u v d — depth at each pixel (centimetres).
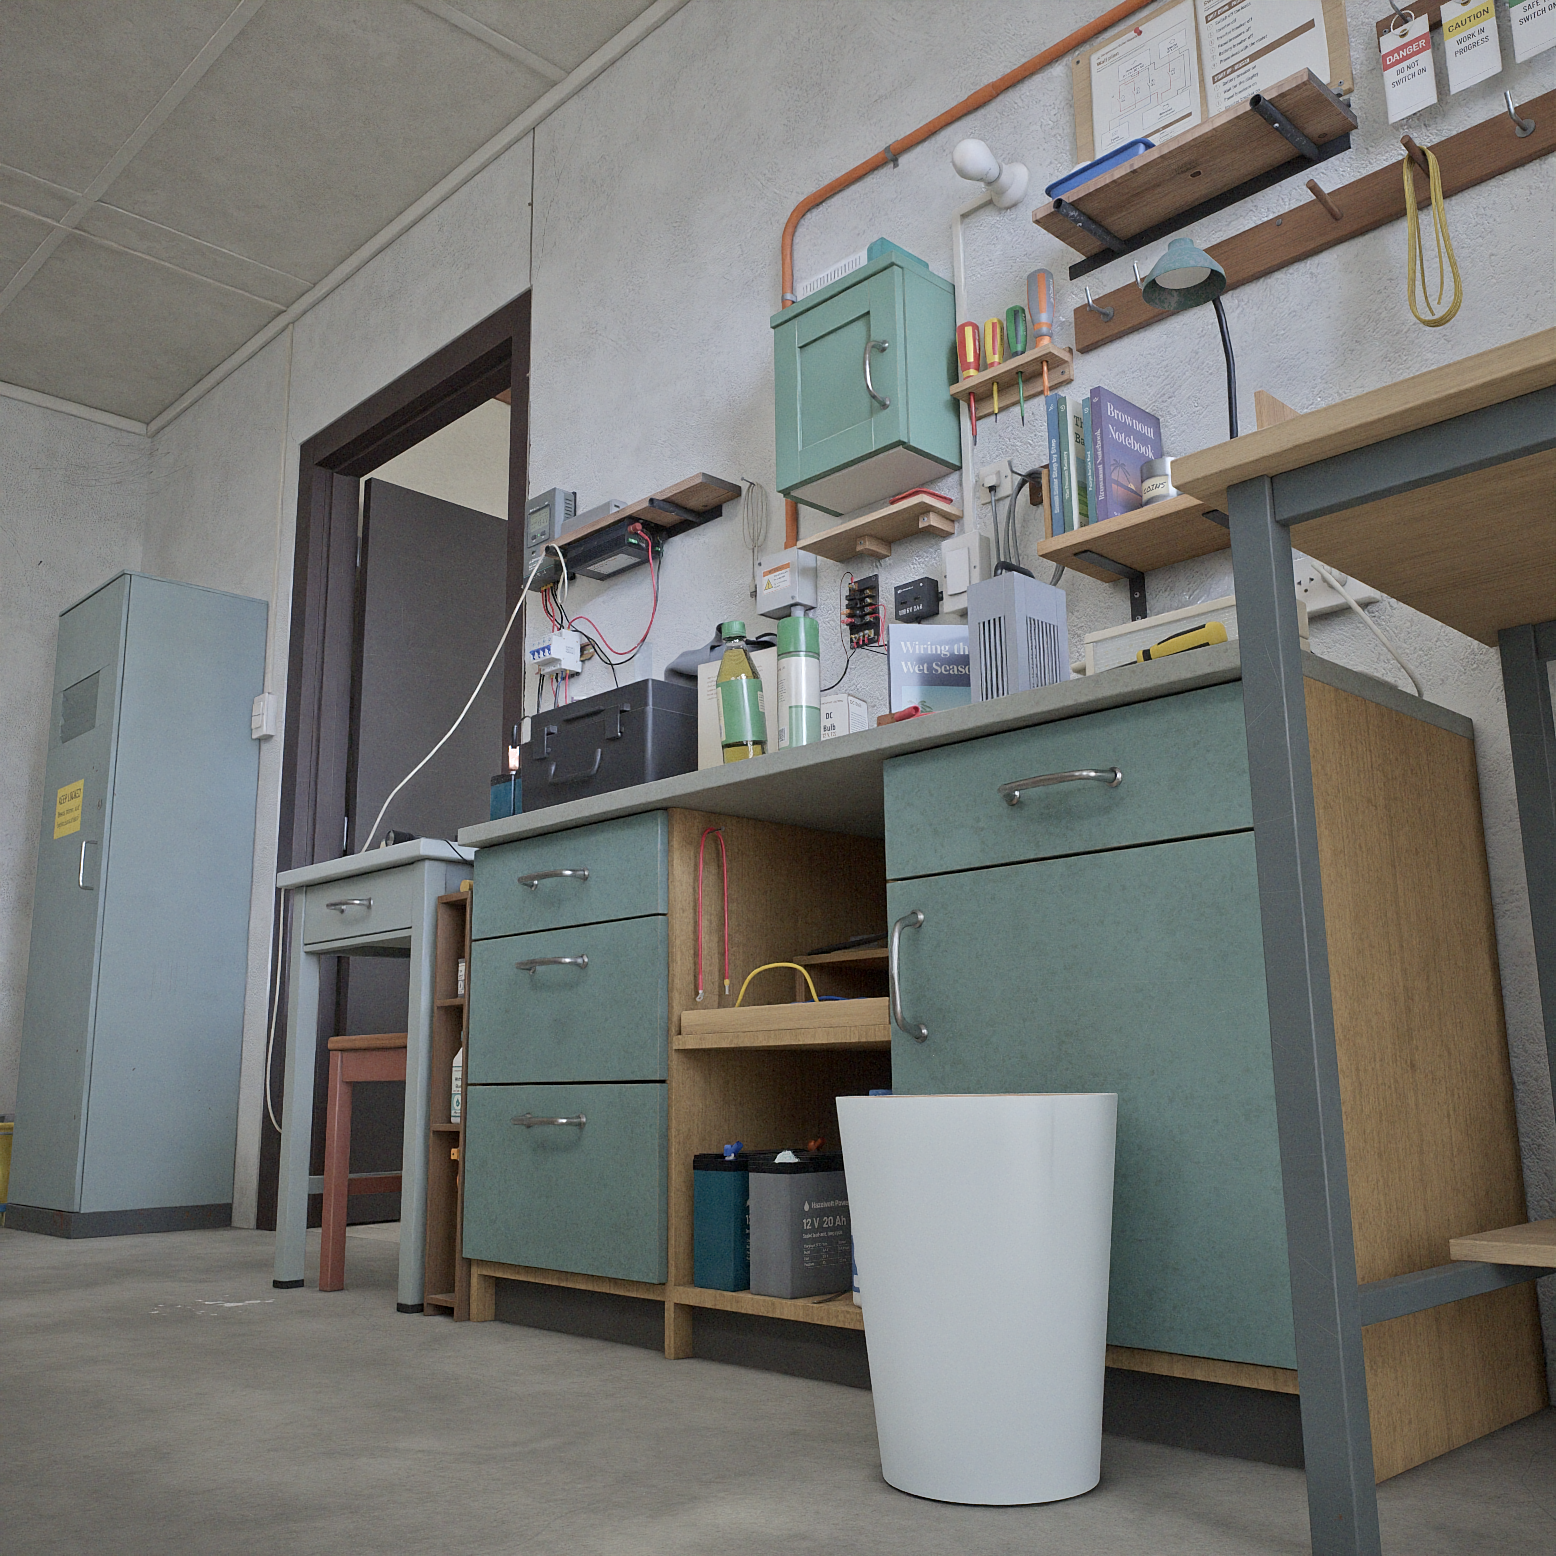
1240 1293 131.8
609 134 319.7
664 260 298.5
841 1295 175.0
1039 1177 123.3
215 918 390.5
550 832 220.7
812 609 253.0
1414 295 176.2
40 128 347.8
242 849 398.7
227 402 458.3
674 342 292.5
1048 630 184.7
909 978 164.7
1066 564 201.0
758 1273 180.3
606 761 223.4
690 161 296.6
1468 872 161.3
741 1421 152.4
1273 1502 120.7
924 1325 123.4
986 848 159.3
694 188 294.3
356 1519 119.6
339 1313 230.1
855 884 225.1
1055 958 150.9
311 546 403.9
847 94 264.3
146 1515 121.6
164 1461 139.3
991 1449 120.7
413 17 313.5
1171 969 141.1
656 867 199.9
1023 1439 120.8
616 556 284.0
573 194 327.1
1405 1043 143.2
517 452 331.0
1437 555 138.1
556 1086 209.7
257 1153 376.1
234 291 417.8
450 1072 235.6
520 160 346.2
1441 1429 135.7
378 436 391.2
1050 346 215.1
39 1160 376.0
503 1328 213.5
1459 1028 153.0
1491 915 164.1
